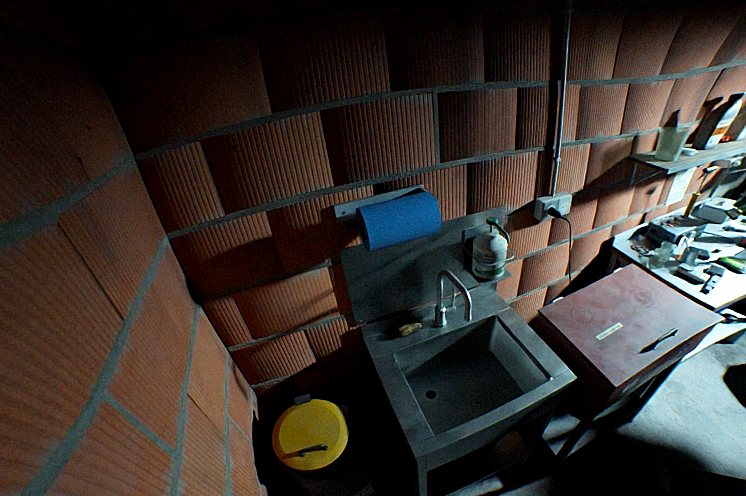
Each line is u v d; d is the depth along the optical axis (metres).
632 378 0.958
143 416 0.492
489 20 0.841
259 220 0.940
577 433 1.156
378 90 0.861
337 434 1.007
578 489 1.332
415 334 1.282
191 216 0.860
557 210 1.213
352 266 1.122
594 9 0.914
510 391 1.240
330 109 0.848
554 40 0.932
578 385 1.097
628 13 0.963
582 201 1.375
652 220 1.656
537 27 0.892
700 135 1.312
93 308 0.452
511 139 1.084
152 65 0.637
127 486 0.405
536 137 1.112
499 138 1.066
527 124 1.072
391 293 1.242
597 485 1.331
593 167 1.292
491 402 1.213
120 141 0.657
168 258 0.835
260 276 1.034
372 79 0.840
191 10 0.612
